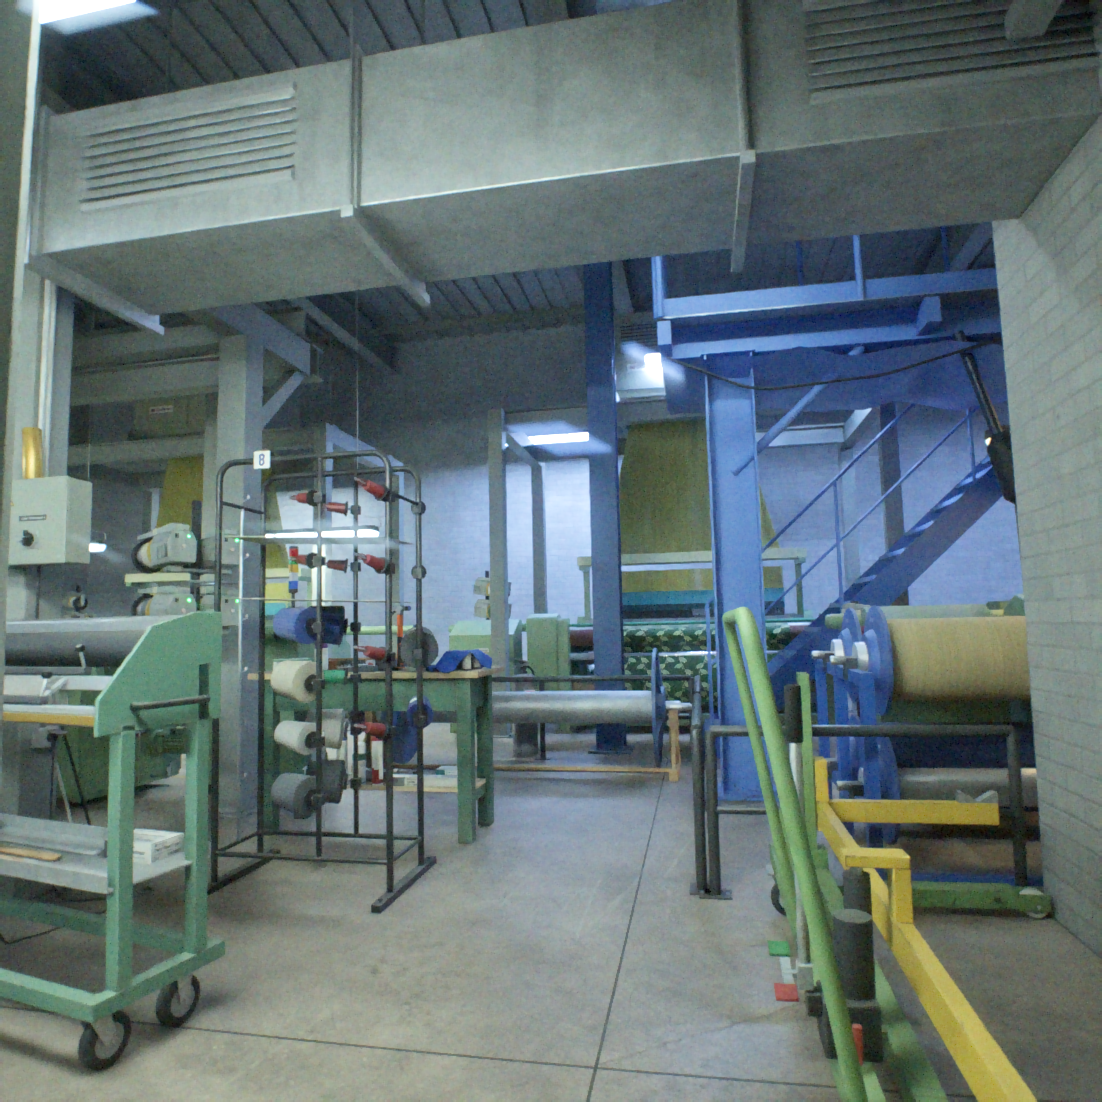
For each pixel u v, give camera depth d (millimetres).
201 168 2447
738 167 2195
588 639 7115
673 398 5160
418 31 5188
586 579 7867
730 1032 1824
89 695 4315
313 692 2952
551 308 9917
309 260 2696
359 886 2936
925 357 4263
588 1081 1640
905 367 4151
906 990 2002
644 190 2306
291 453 8974
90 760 4300
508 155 2270
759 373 4530
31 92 844
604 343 6185
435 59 2347
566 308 9901
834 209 2431
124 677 1746
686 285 9369
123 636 1979
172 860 1912
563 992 2049
